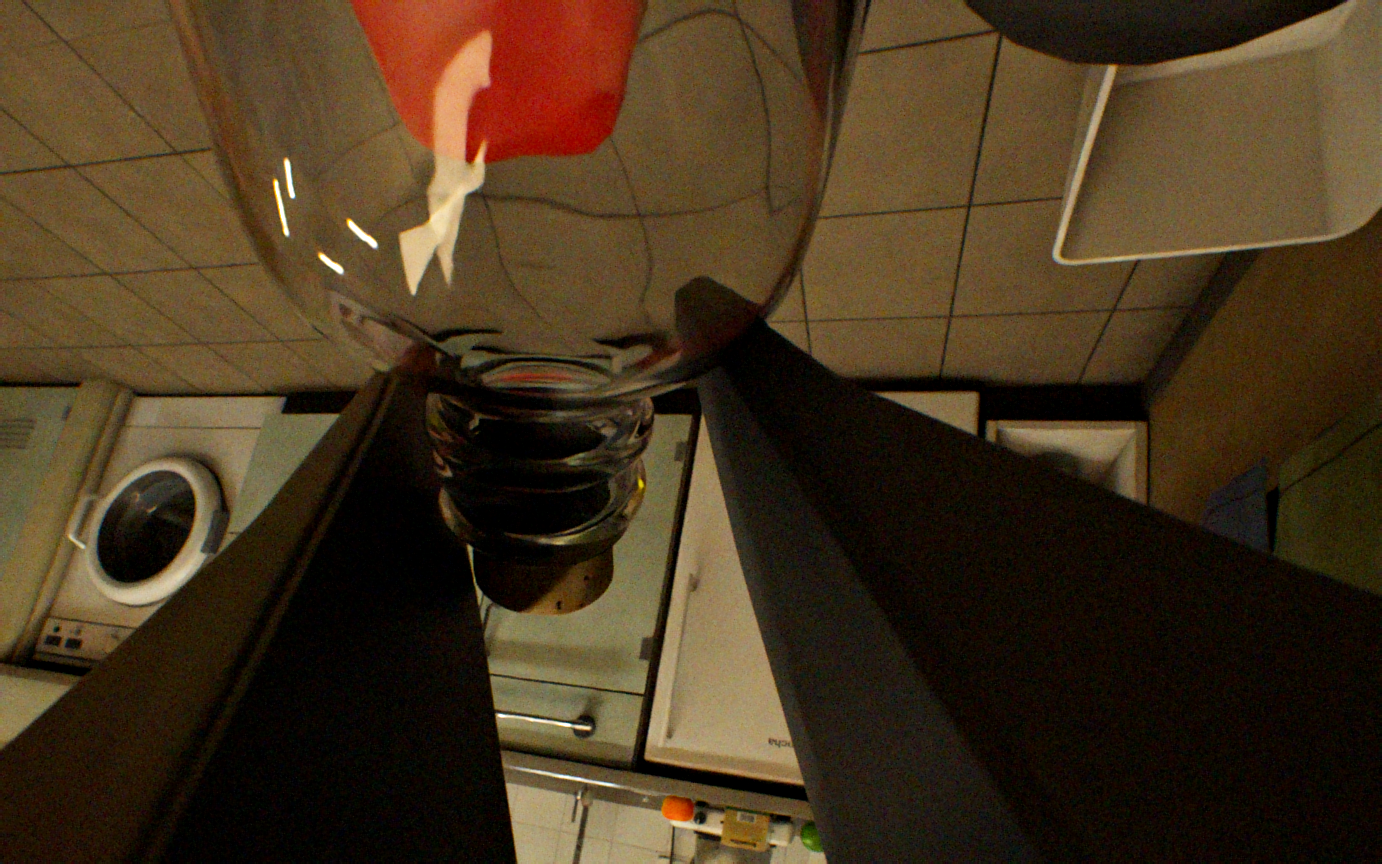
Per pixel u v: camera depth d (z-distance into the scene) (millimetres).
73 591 2037
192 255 1489
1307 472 481
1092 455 1421
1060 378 1394
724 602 1431
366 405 63
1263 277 953
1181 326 1199
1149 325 1221
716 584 1447
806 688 56
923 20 826
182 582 1909
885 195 1059
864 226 1121
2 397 2274
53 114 1195
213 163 1230
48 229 1494
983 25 822
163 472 2020
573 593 73
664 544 1499
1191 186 804
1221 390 1036
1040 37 415
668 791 1337
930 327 1318
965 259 1149
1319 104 779
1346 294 774
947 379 1459
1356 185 739
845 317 1332
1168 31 398
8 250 1595
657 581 1480
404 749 54
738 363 54
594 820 1964
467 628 72
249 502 1868
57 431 2152
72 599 2029
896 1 812
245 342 1802
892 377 1485
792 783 1303
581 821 1874
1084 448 1402
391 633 55
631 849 1914
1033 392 1428
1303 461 486
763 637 72
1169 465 1199
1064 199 820
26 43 1076
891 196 1059
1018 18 407
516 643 1532
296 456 1866
